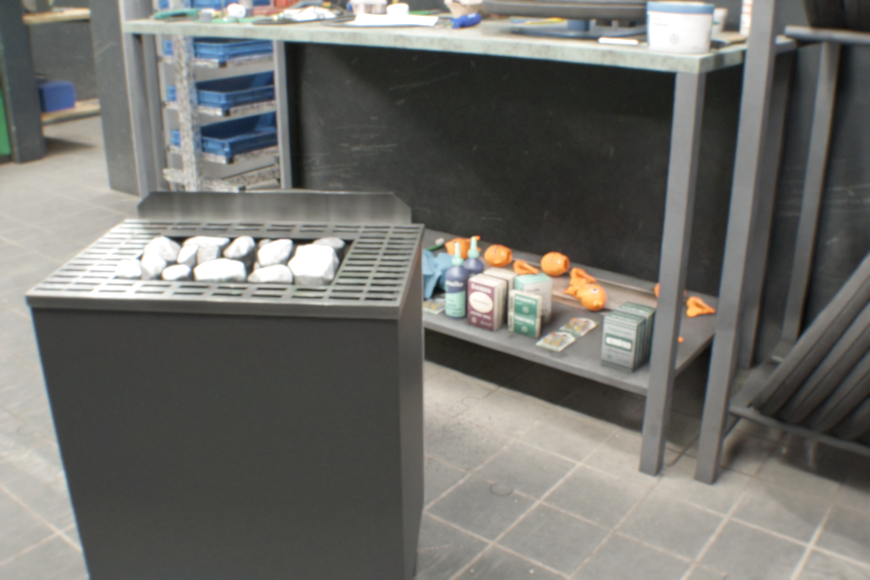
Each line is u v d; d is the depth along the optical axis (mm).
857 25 1423
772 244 2108
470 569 1480
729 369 1612
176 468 1154
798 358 1469
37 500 1646
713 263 2223
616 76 2235
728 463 1787
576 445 1866
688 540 1546
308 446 1123
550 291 2005
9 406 2002
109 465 1161
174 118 3771
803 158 1996
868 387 1410
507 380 2158
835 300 1412
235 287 1105
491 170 2575
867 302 1388
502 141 2520
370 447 1116
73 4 6289
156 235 1298
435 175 2714
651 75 2174
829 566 1461
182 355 1087
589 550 1526
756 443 1860
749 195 1487
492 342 1957
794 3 1899
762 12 1376
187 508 1178
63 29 6274
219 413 1115
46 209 3641
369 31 1871
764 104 1428
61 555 1490
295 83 2976
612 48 1535
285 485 1150
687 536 1558
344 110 2871
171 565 1221
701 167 2166
